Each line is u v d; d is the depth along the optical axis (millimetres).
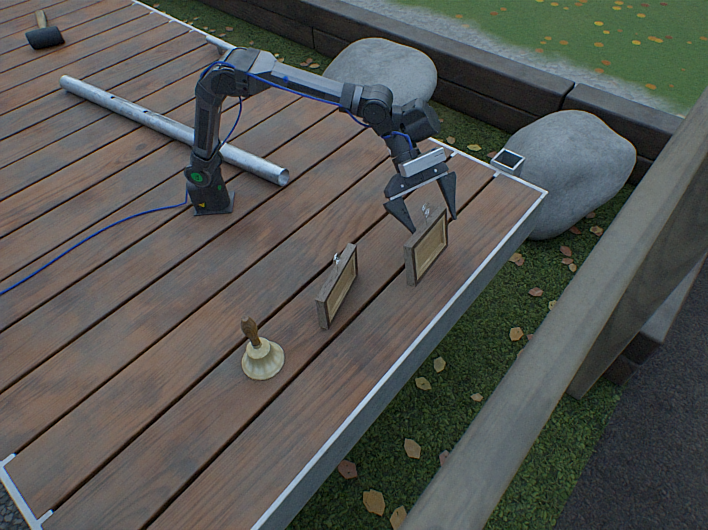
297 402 845
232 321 957
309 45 2780
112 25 1843
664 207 429
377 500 1220
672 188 445
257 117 1421
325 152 1304
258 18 2941
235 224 1135
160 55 1680
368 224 1124
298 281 1019
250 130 1377
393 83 1827
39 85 1564
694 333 1523
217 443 801
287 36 2862
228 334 937
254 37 2895
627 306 1040
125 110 1393
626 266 386
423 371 1454
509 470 287
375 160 1278
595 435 1320
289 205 1172
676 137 497
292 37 2837
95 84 1562
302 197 1190
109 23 1855
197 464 780
